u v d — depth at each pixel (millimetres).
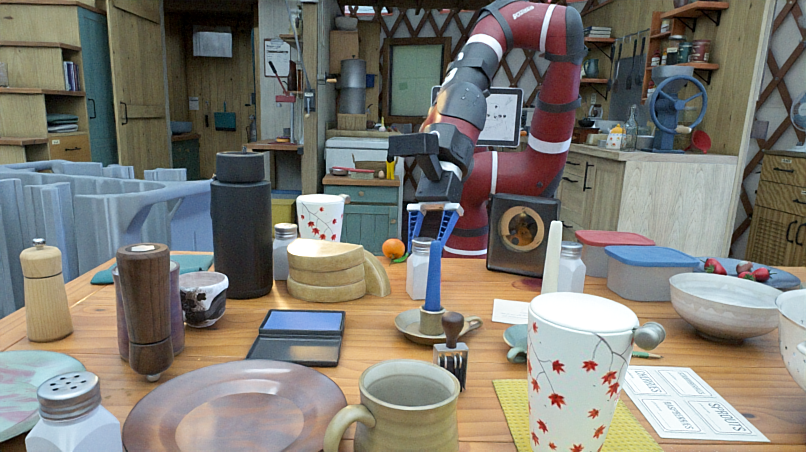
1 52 3157
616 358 405
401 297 859
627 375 614
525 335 704
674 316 812
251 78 6205
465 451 468
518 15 1181
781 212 3309
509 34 1186
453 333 545
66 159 3262
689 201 2592
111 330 695
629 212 2599
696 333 749
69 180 1878
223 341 674
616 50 3912
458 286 924
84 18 3419
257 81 5422
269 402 525
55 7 3312
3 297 1701
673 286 738
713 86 2751
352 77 4248
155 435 452
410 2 5188
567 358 408
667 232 2627
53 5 3309
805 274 1069
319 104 3845
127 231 1486
